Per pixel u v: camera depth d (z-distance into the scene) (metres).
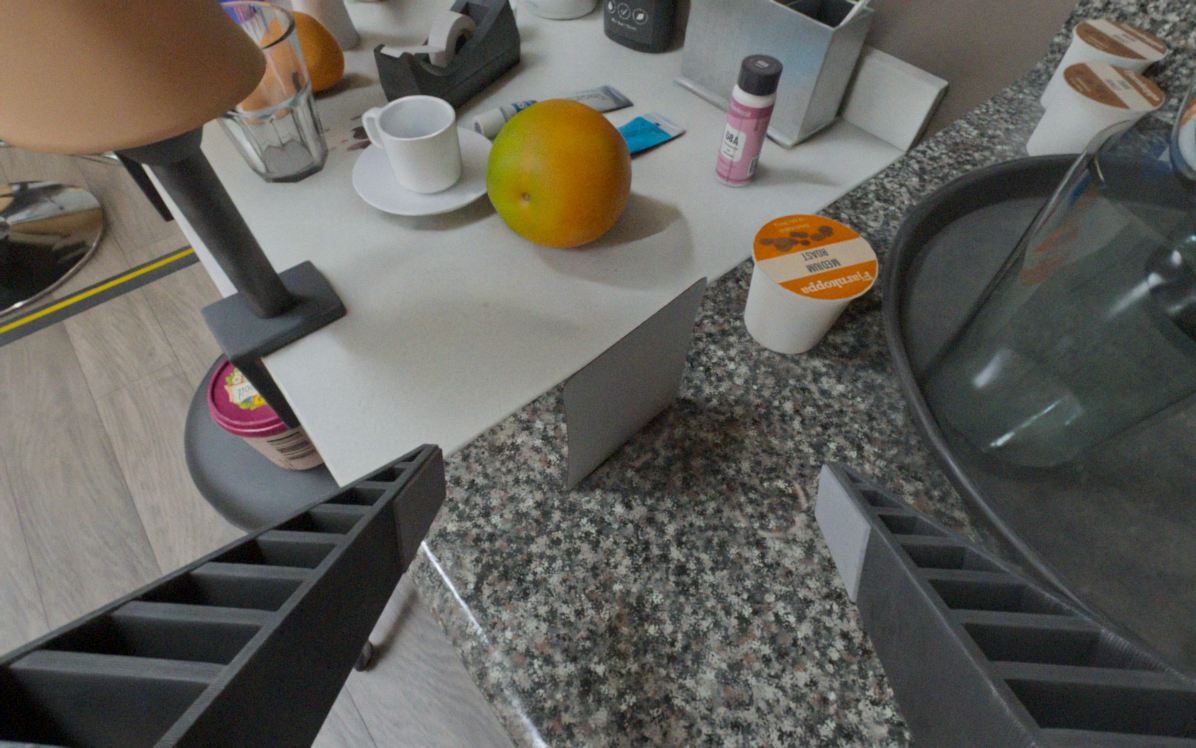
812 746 0.174
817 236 0.241
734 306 0.276
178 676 0.074
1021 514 0.214
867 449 0.233
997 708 0.072
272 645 0.081
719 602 0.197
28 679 0.076
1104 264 0.292
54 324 1.400
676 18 0.642
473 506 0.215
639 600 0.197
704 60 0.551
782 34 0.476
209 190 0.303
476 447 0.230
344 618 0.101
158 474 1.180
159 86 0.229
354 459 0.335
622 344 0.170
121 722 0.077
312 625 0.091
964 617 0.086
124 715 0.077
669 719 0.177
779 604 0.197
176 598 0.094
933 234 0.301
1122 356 0.258
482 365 0.376
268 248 0.435
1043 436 0.233
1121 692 0.075
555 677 0.182
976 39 0.451
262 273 0.354
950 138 0.362
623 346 0.171
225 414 0.552
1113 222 0.311
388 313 0.400
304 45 0.511
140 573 1.065
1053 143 0.336
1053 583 0.182
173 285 1.481
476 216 0.460
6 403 1.270
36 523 1.116
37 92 0.215
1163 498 0.218
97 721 0.078
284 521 0.110
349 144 0.513
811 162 0.510
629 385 0.190
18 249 1.495
